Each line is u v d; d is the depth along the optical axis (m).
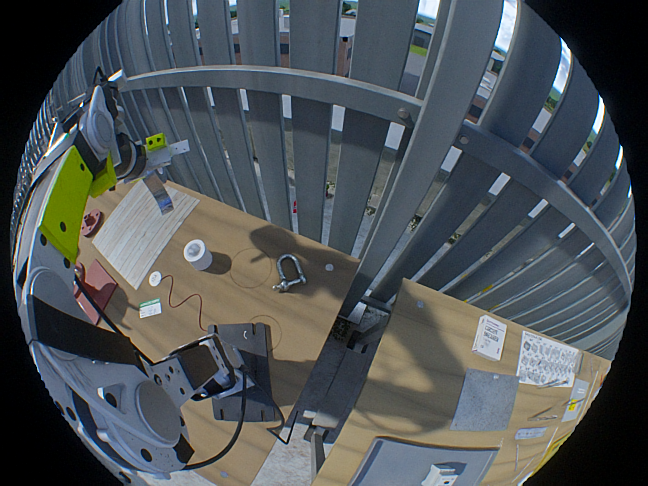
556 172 0.272
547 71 0.152
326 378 1.099
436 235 0.581
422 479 0.288
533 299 0.572
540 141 0.257
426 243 0.625
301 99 0.423
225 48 0.357
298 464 0.837
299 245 0.570
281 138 0.538
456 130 0.265
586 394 0.265
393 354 0.451
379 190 1.634
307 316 0.487
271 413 0.371
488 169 0.364
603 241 0.241
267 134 0.541
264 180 0.707
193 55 0.385
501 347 0.427
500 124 0.284
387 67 0.304
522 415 0.338
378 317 1.277
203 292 0.496
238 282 0.515
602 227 0.233
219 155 0.689
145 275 0.501
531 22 0.091
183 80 0.427
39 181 0.074
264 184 0.724
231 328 0.452
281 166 0.622
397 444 0.345
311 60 0.341
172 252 0.541
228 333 0.446
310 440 0.875
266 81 0.380
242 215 0.607
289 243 0.572
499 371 0.417
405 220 0.459
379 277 1.400
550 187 0.280
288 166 1.822
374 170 0.505
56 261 0.063
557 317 0.564
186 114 0.582
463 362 0.437
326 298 0.509
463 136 0.313
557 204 0.291
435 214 0.526
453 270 0.664
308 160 0.564
